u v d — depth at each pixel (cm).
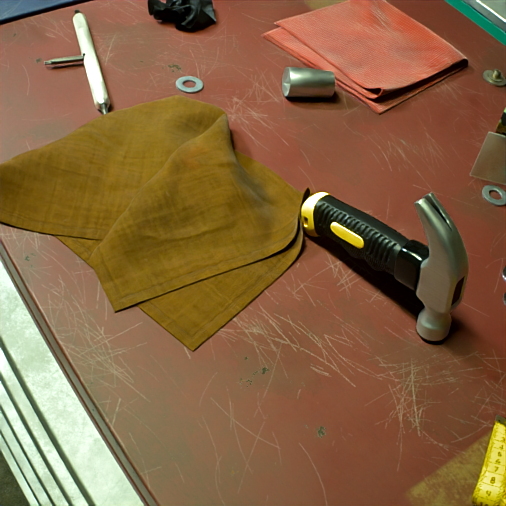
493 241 64.1
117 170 61.7
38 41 75.1
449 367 54.4
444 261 50.6
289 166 66.7
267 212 61.8
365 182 66.7
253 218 60.3
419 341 55.7
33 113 67.2
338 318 56.2
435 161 70.2
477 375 54.2
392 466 48.4
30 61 72.6
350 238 56.6
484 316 58.2
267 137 69.0
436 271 51.6
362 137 71.0
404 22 85.1
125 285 55.1
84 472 48.9
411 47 82.7
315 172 66.7
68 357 50.7
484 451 49.9
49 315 52.8
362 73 77.4
